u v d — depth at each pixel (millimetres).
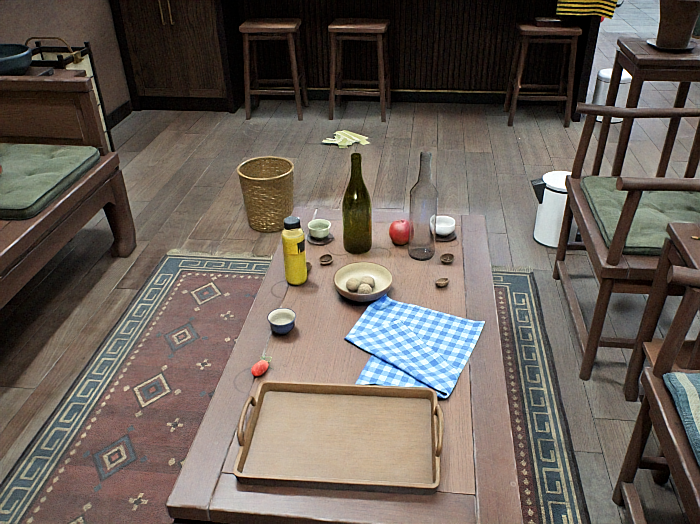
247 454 1133
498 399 1249
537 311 2193
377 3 3896
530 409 1797
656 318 1668
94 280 2412
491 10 3826
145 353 2032
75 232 2148
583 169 3223
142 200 2995
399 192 3027
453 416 1212
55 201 2035
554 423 1751
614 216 1838
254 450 1140
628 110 1997
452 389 1264
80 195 2146
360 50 4062
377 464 1109
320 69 4142
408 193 3016
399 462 1112
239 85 4115
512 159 3348
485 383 1288
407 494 1062
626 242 1718
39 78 2224
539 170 3220
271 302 1541
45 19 3151
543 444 1688
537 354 1999
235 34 3980
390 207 2894
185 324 2159
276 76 4220
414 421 1194
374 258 1708
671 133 2496
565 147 3478
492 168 3251
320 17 3969
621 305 2224
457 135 3660
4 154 2293
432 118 3914
